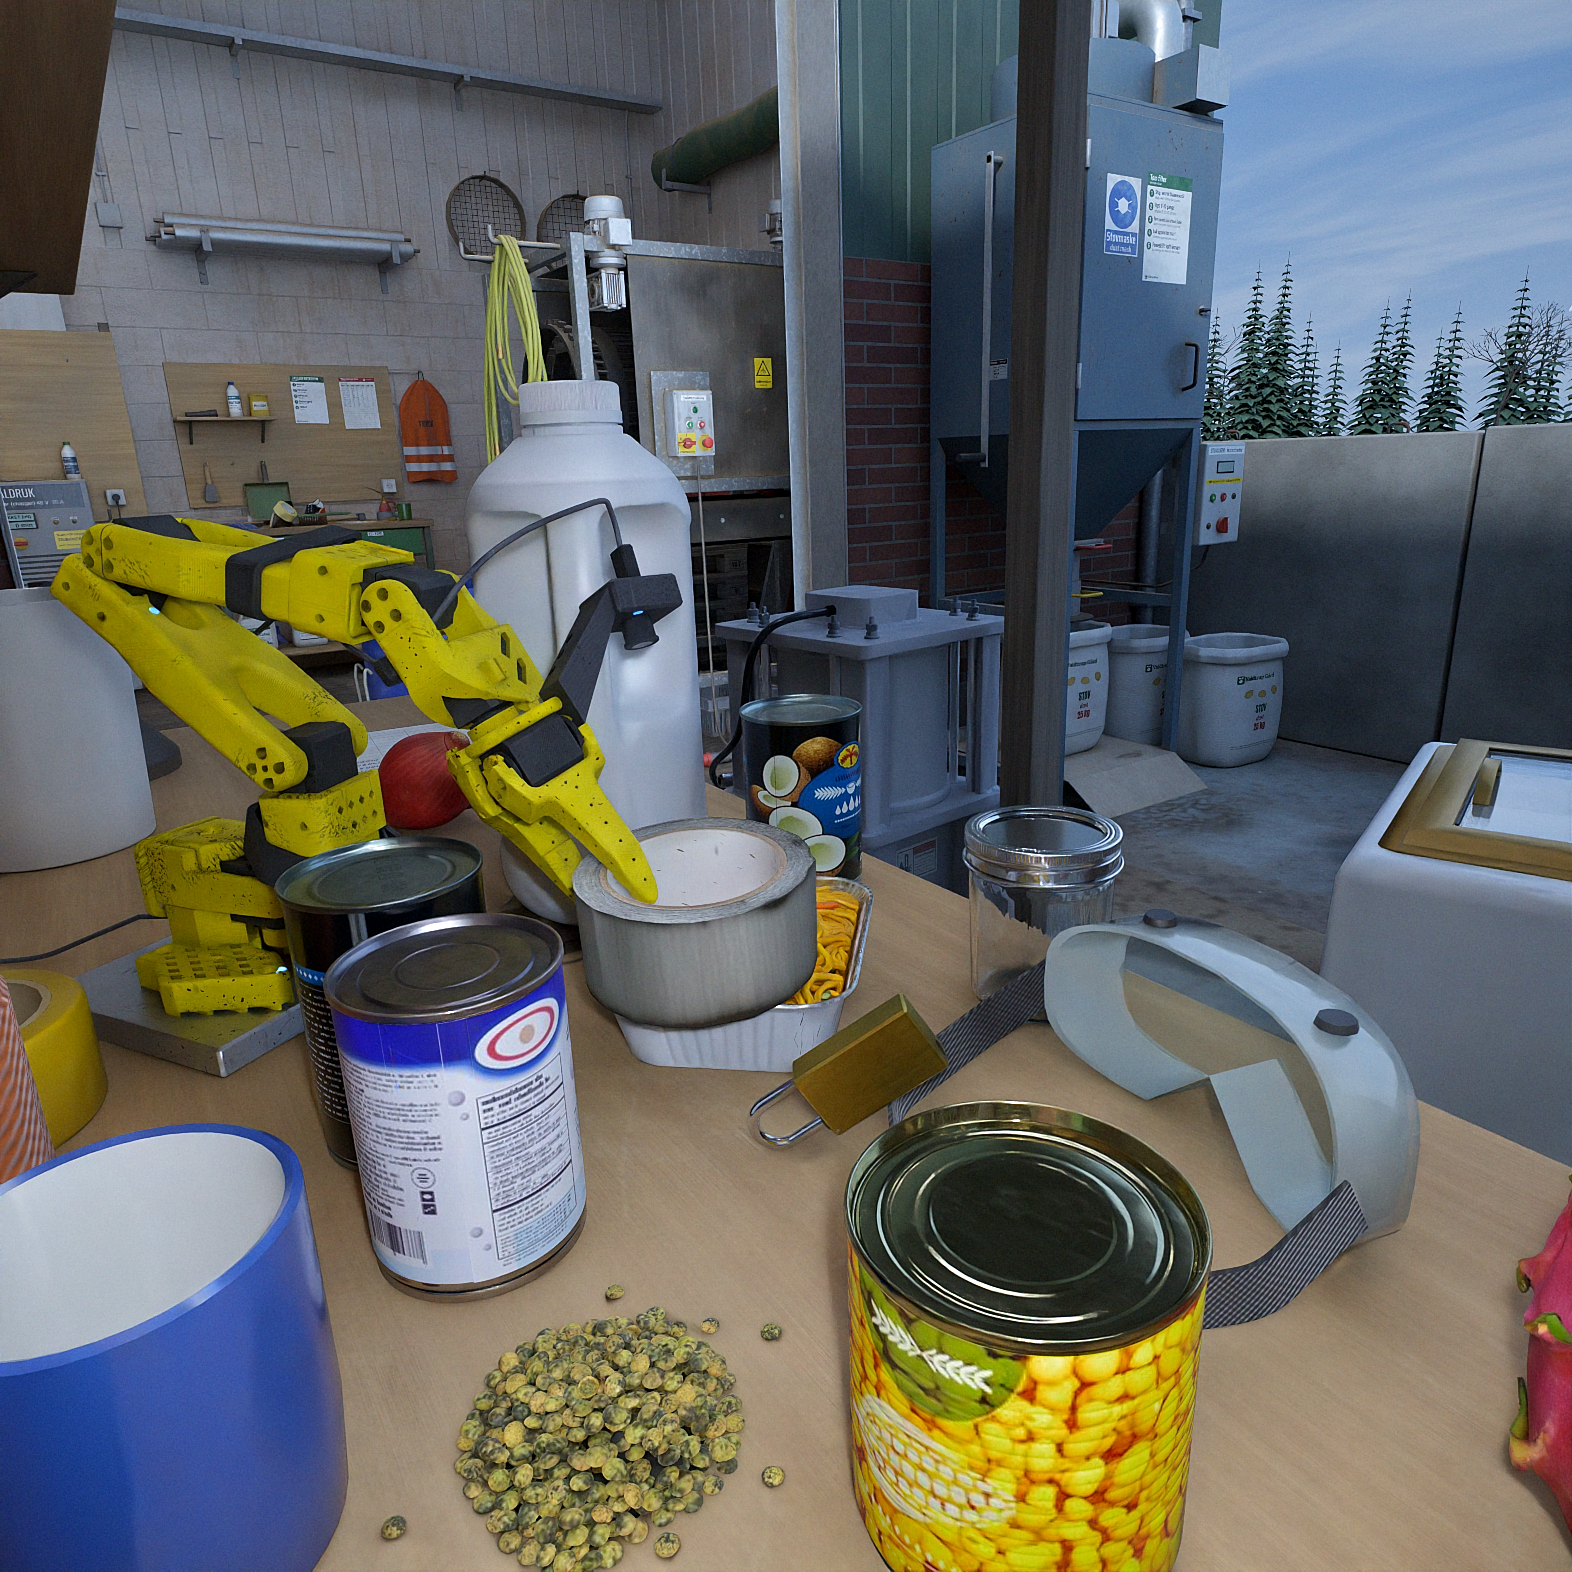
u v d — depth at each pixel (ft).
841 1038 1.320
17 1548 0.709
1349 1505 0.880
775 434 14.218
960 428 11.837
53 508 17.904
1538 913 2.991
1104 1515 0.742
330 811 1.600
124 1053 1.649
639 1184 1.305
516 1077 1.087
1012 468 6.132
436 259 21.919
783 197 11.994
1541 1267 0.820
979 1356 0.710
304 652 20.507
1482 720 12.138
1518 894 3.025
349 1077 1.086
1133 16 11.899
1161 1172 0.870
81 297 18.829
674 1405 0.943
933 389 12.072
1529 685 11.674
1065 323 5.820
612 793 1.943
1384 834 3.431
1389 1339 1.041
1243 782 12.488
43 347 18.180
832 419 11.980
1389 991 3.285
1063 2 5.333
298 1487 0.814
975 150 10.912
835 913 1.746
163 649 1.553
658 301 12.901
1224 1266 1.141
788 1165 1.331
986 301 10.961
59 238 2.622
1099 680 12.552
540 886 2.014
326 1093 1.328
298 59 19.837
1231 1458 0.924
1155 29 11.720
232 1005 1.651
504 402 14.913
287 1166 0.857
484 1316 1.110
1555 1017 3.029
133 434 19.698
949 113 11.779
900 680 6.580
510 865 2.081
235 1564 0.774
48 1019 1.421
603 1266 1.173
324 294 20.928
